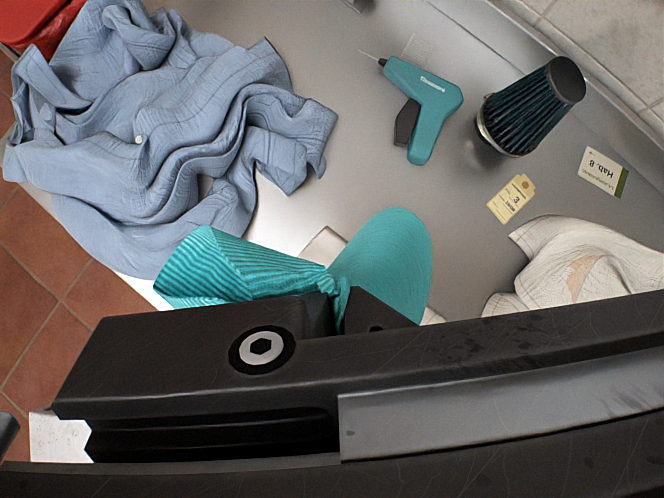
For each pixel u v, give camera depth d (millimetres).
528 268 582
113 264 533
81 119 526
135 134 523
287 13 632
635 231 628
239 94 523
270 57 577
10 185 1432
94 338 57
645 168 617
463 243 612
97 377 50
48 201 589
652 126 575
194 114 512
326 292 100
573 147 635
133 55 541
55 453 571
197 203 579
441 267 607
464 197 618
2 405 1359
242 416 54
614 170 634
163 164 526
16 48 580
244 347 51
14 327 1387
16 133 542
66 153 482
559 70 437
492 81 638
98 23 550
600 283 610
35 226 1424
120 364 52
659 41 455
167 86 532
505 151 575
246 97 533
